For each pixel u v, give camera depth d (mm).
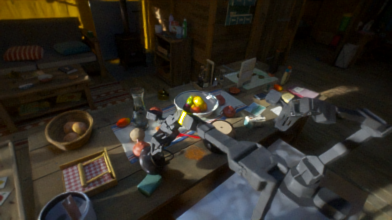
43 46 2962
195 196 1121
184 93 1328
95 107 2506
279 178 420
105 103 2596
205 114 1140
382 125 637
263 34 3275
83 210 632
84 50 2910
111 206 735
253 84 1704
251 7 2850
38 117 2259
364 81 3931
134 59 3444
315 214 798
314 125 2545
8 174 821
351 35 4366
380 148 2266
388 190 1786
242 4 2529
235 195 842
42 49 2790
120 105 1290
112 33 3541
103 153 868
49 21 2920
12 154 883
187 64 3058
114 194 775
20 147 1869
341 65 4420
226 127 1000
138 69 3585
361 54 4743
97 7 3199
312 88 3476
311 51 5491
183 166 914
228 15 2522
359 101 3196
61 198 659
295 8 3559
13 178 807
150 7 3709
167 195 788
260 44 3368
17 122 2163
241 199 828
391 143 2355
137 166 895
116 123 1135
